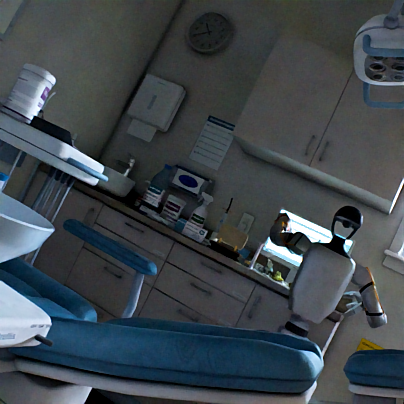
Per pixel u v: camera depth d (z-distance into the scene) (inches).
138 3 118.03
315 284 77.48
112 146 131.37
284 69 107.42
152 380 31.83
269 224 115.00
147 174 126.70
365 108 100.48
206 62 128.08
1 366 37.08
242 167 119.61
